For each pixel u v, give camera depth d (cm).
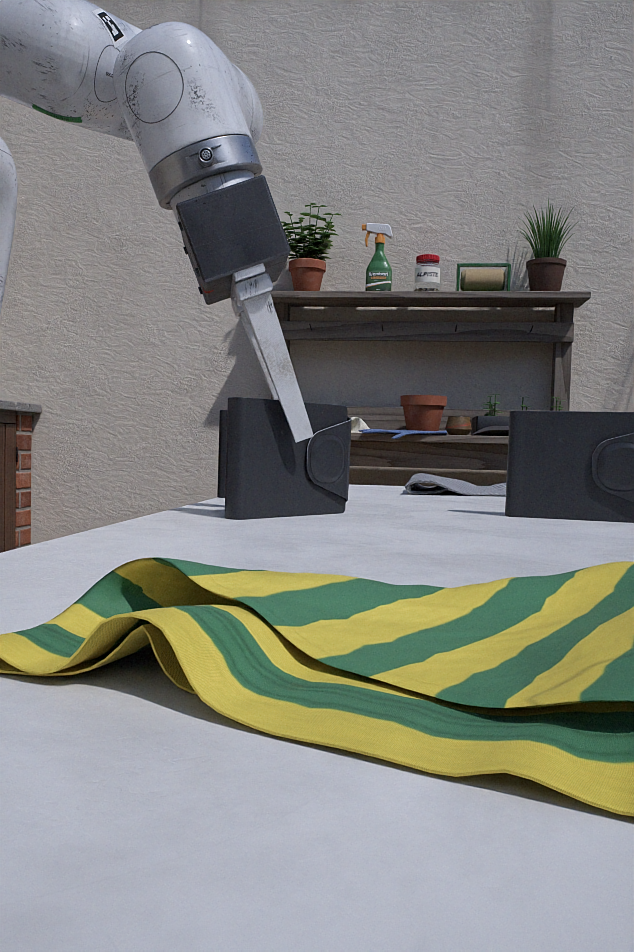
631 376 244.9
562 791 11.4
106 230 264.5
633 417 58.6
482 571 33.4
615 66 241.4
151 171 52.8
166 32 50.0
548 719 13.7
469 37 246.5
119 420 267.0
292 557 36.1
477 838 10.4
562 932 8.5
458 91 247.7
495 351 249.9
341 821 10.8
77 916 8.5
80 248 266.0
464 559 36.9
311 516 57.2
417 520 56.3
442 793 11.8
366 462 209.8
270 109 255.6
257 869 9.5
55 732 13.8
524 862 9.9
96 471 268.9
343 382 256.6
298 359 258.1
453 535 47.1
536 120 245.1
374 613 20.7
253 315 51.8
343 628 19.3
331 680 16.5
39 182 266.8
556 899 9.1
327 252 255.3
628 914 8.8
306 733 13.6
